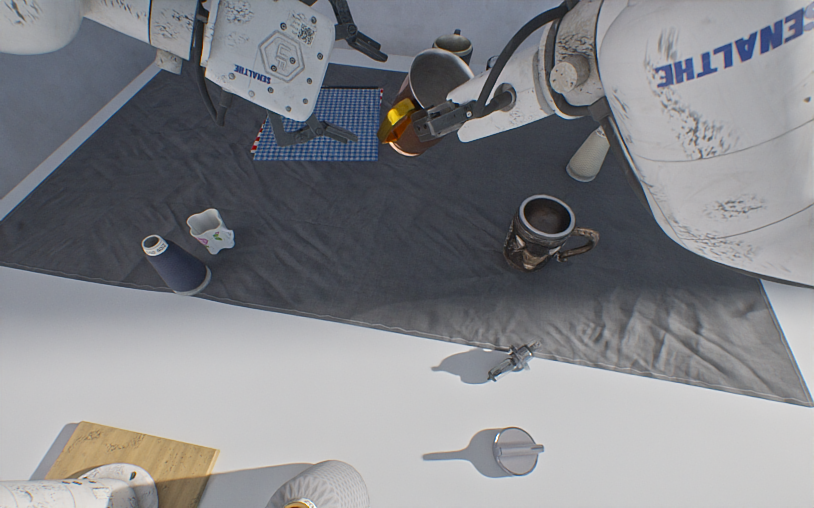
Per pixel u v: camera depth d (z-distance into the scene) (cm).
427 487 42.0
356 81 89.6
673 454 44.5
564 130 80.3
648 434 45.7
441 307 55.0
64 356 49.7
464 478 42.6
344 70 92.3
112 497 36.0
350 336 52.2
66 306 53.9
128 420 45.3
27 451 43.2
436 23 100.3
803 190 13.3
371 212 65.5
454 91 29.9
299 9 30.5
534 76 23.9
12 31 19.4
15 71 82.2
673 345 52.4
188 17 26.8
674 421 46.7
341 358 50.4
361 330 52.8
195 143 75.1
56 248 59.6
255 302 54.8
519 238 53.0
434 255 60.5
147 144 74.6
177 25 26.9
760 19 10.1
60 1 20.3
